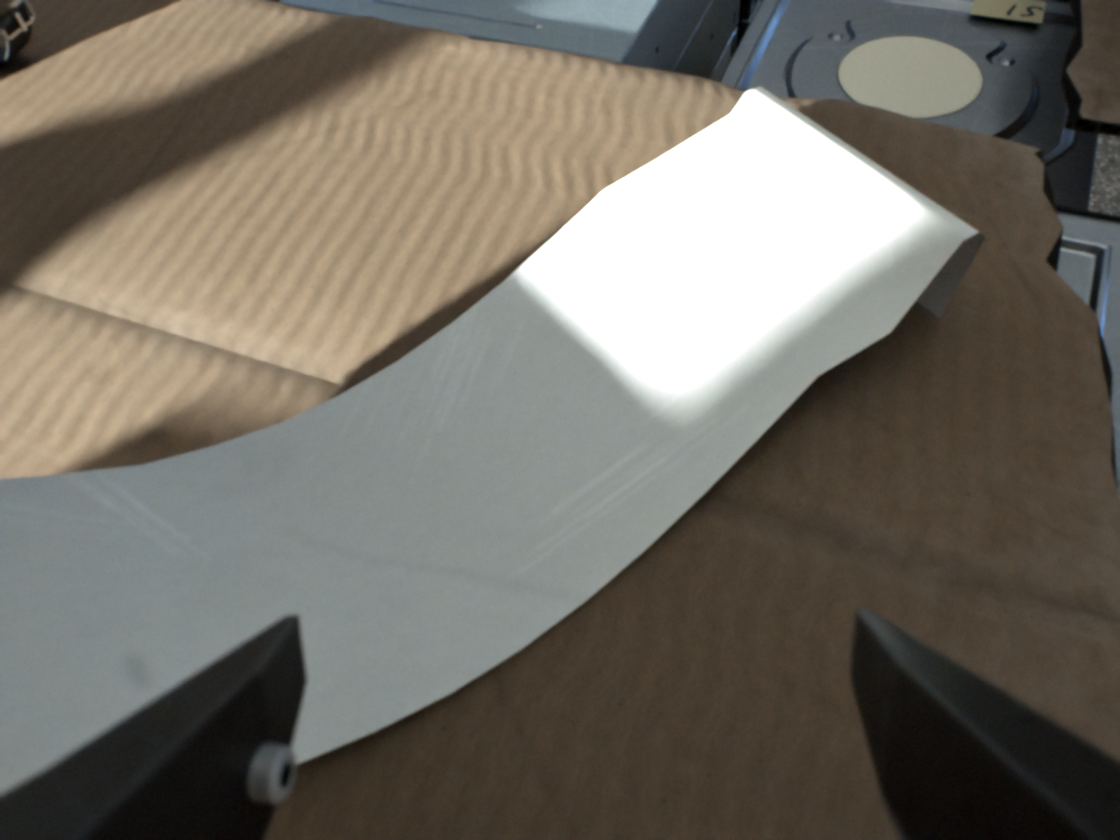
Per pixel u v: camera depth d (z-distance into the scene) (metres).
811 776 0.181
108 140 0.321
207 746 0.096
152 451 0.240
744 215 0.252
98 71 0.347
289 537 0.217
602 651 0.199
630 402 0.233
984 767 0.090
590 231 0.263
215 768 0.098
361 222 0.287
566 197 0.289
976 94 0.379
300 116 0.323
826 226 0.243
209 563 0.209
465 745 0.189
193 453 0.230
